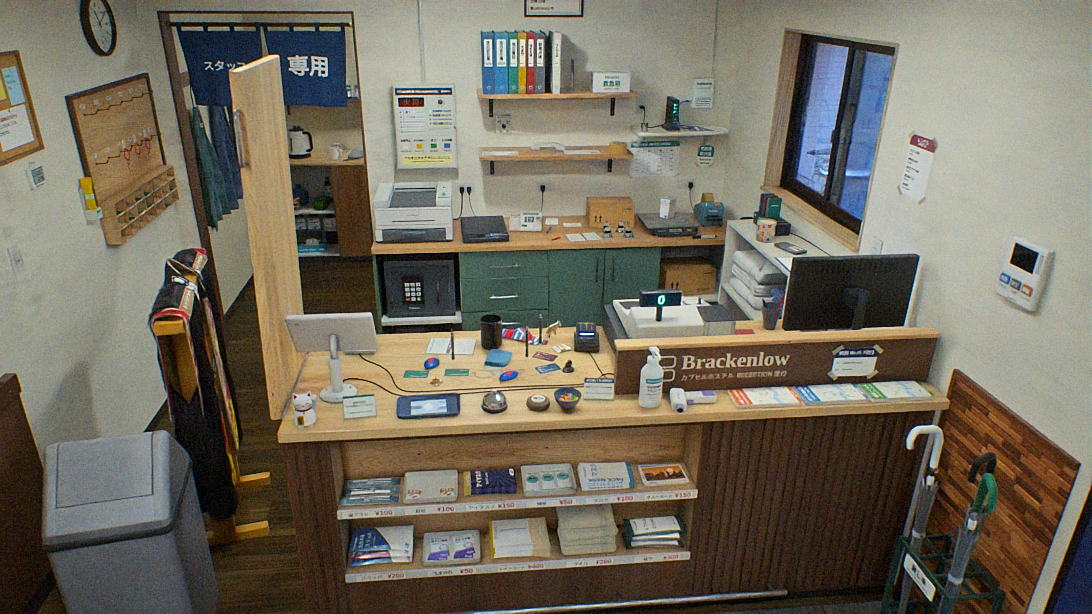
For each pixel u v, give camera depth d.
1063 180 1.947
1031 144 2.051
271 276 2.155
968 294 2.328
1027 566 2.112
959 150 2.347
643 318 2.473
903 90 2.630
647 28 4.066
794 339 2.389
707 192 4.485
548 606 2.569
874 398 2.378
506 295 4.065
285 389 2.328
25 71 2.797
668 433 2.584
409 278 4.024
